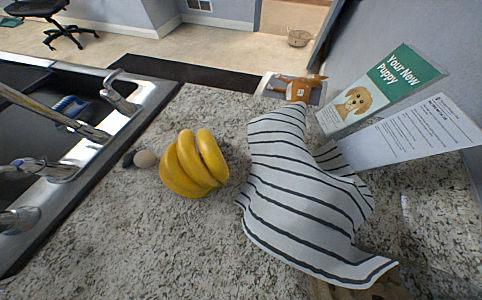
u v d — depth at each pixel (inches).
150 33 85.46
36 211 11.13
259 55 82.91
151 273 10.19
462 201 9.82
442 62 15.45
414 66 9.13
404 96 9.87
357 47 39.68
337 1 53.85
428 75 8.58
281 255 6.23
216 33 93.17
